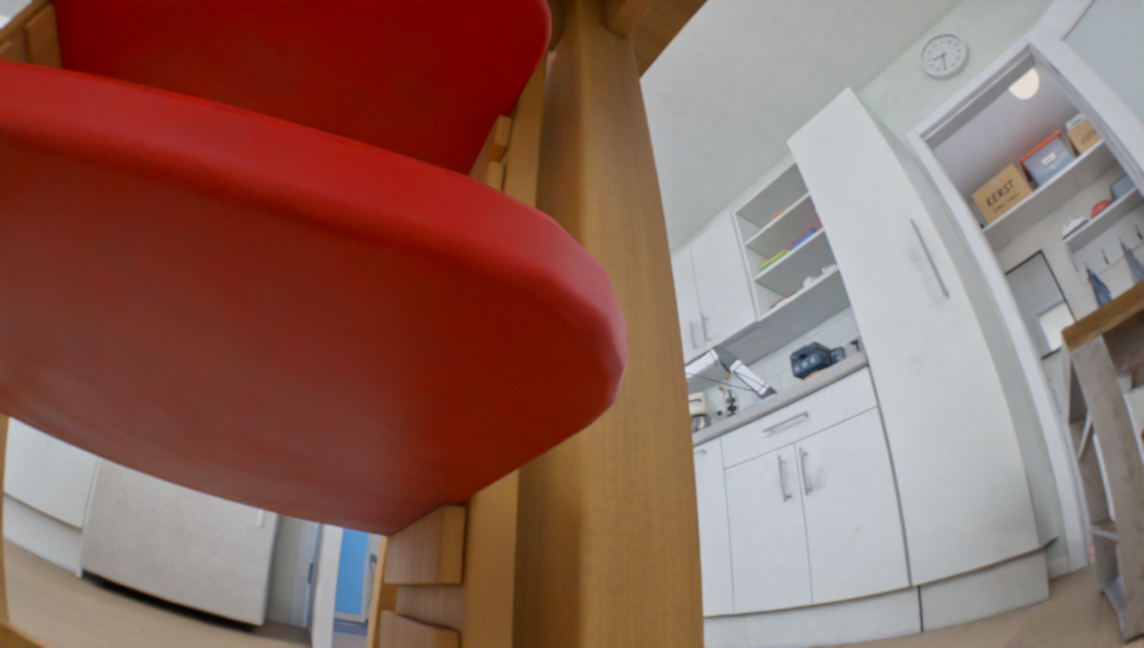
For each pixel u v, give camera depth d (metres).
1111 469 0.329
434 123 0.324
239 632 1.035
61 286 0.064
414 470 0.146
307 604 1.671
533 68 0.290
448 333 0.076
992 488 0.937
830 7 1.941
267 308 0.071
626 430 0.199
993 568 0.886
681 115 2.624
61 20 0.188
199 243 0.057
